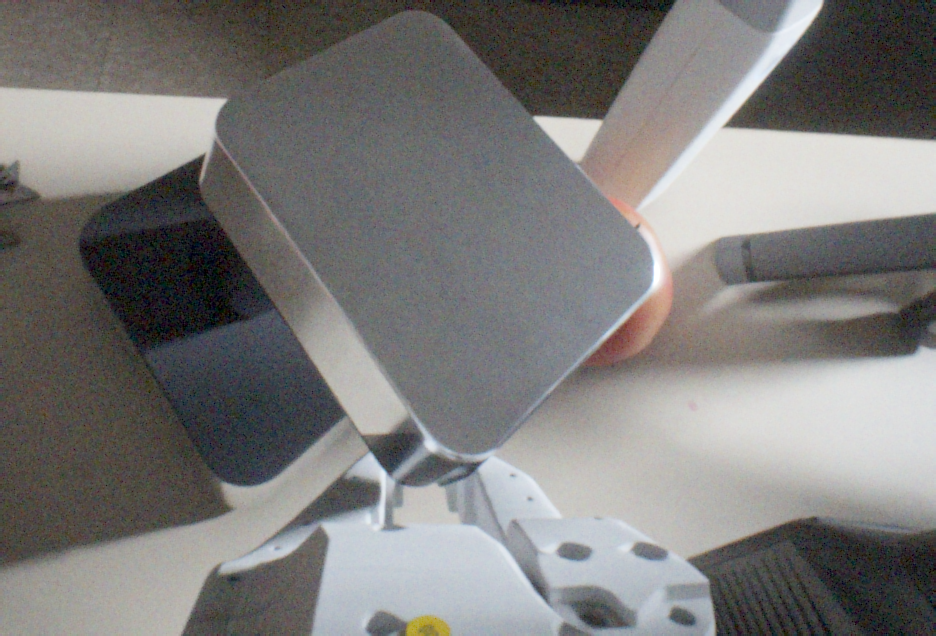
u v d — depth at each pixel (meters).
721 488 0.298
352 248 0.146
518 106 0.177
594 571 0.100
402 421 0.136
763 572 0.205
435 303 0.144
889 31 2.029
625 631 0.092
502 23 1.784
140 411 0.276
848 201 0.402
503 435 0.134
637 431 0.305
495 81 0.180
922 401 0.338
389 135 0.163
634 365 0.322
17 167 0.325
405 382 0.135
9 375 0.277
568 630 0.091
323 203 0.150
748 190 0.394
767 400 0.324
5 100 0.347
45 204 0.319
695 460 0.303
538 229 0.159
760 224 0.382
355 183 0.155
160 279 0.273
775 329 0.346
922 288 0.376
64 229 0.314
